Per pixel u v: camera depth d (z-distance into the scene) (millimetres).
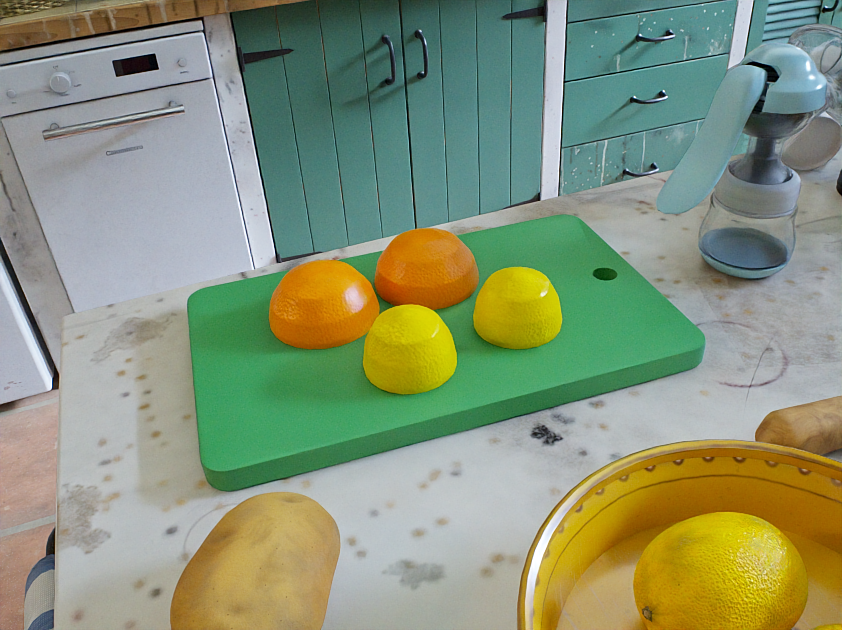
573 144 2078
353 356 470
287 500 342
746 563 276
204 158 1683
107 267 1732
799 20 2151
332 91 1744
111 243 1706
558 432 428
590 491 331
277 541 313
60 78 1460
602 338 470
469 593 344
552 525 314
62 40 1471
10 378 1758
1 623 1328
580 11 1869
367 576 356
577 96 2000
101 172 1613
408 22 1723
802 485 340
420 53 1774
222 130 1665
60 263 1685
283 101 1714
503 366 453
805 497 341
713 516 300
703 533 288
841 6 2171
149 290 1803
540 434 428
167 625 339
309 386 448
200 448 410
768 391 445
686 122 2191
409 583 351
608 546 350
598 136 2095
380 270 519
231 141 1718
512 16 1807
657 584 282
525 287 459
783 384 450
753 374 459
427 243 509
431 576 353
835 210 627
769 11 2087
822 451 387
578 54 1933
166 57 1535
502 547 365
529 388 435
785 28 2153
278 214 1860
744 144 2323
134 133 1596
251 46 1622
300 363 467
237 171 1761
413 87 1814
